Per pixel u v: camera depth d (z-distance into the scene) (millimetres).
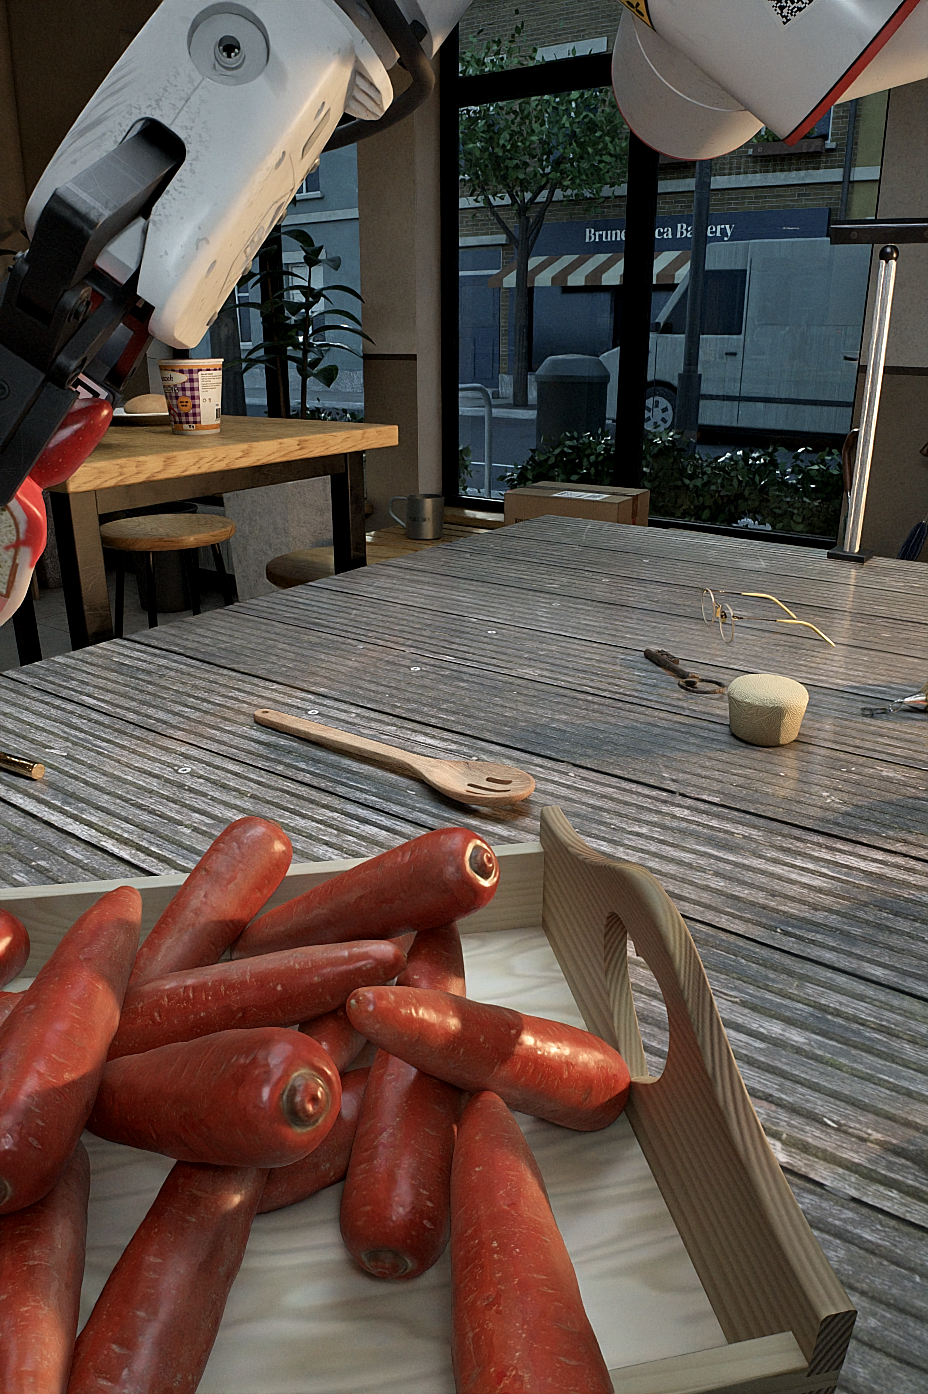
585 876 439
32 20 3871
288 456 1309
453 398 3431
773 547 1553
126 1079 307
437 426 3451
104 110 231
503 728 828
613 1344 304
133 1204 354
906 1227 356
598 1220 350
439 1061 313
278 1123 254
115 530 2188
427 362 3325
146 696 898
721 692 896
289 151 251
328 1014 379
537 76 2874
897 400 2449
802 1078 433
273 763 758
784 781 730
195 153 237
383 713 860
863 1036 459
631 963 517
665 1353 300
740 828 660
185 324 269
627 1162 376
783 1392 251
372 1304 317
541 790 715
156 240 241
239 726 830
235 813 678
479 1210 266
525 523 1736
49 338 235
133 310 317
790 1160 388
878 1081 430
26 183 4197
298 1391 288
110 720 842
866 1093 424
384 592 1265
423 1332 308
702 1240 321
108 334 257
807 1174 381
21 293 227
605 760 766
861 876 600
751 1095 424
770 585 1312
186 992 367
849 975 505
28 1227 283
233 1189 301
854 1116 411
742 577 1354
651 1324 310
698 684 934
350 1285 324
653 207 2823
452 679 946
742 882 594
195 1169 303
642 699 895
